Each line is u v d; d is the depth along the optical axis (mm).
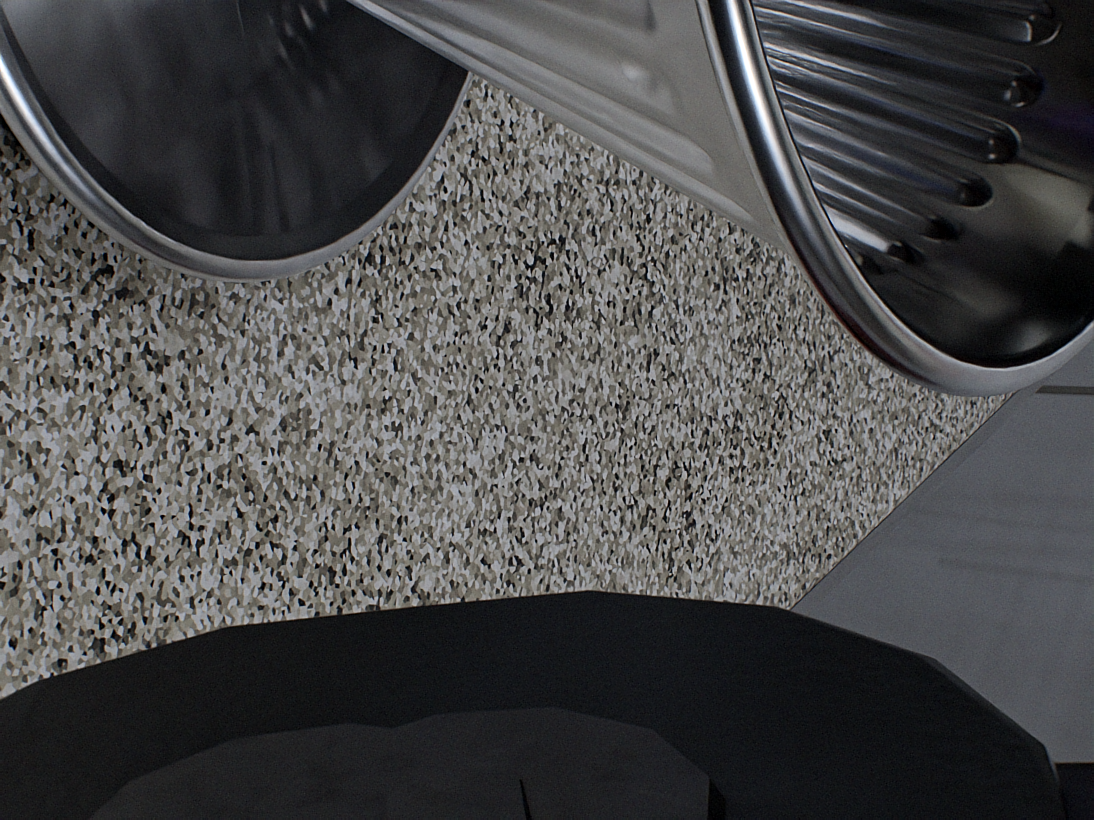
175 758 58
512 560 397
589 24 265
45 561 320
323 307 360
